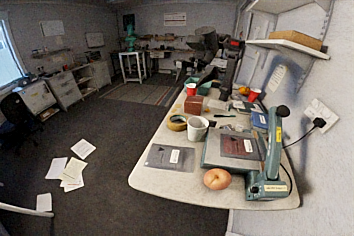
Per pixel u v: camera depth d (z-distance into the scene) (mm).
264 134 516
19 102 869
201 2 1986
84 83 2386
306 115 365
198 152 436
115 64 3418
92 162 1032
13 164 749
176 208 734
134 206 726
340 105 207
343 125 189
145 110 1863
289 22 428
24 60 1086
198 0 1941
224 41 328
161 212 701
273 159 264
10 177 607
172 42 2929
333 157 198
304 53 318
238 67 1782
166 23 2568
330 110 241
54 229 398
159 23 2599
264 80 812
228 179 276
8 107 688
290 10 382
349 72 166
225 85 685
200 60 322
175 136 505
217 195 293
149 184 323
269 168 259
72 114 1709
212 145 396
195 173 361
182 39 2809
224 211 696
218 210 708
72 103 1844
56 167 896
